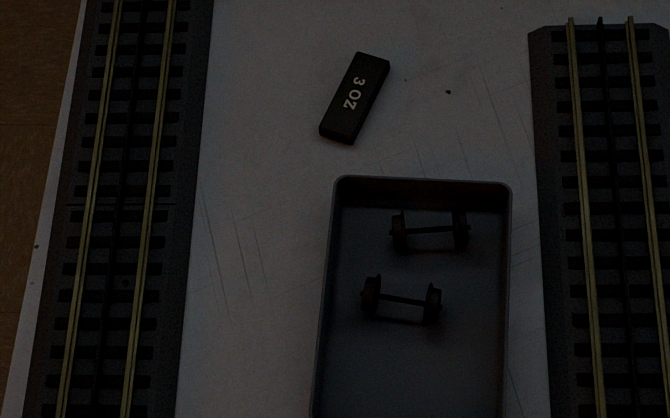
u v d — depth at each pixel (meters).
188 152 0.760
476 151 0.746
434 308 0.674
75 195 0.749
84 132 0.771
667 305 0.677
